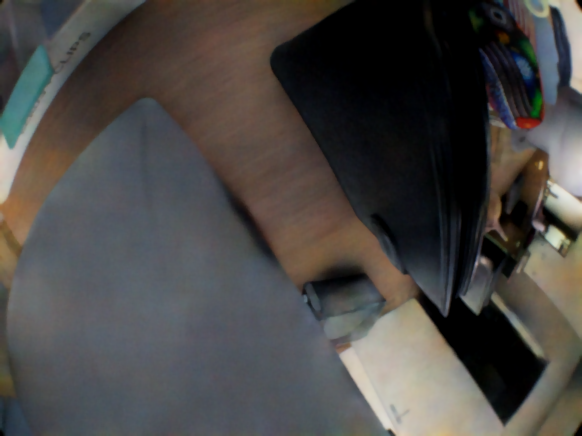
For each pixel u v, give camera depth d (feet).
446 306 0.227
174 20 0.220
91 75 0.206
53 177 0.244
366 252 0.580
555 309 3.120
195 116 0.309
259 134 0.356
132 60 0.227
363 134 0.187
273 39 0.283
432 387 4.507
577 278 2.091
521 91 0.169
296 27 0.280
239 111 0.328
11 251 1.086
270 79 0.316
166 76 0.262
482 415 2.862
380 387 5.212
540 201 3.463
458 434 2.869
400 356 5.781
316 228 0.486
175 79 0.270
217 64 0.280
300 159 0.399
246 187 0.395
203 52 0.263
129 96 0.254
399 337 6.321
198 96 0.296
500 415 4.363
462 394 3.808
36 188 0.229
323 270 0.560
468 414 3.187
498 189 0.742
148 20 0.203
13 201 0.200
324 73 0.170
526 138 0.486
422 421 3.802
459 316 12.134
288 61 0.225
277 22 0.269
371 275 0.643
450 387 4.205
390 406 4.593
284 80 0.289
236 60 0.285
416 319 6.584
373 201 0.297
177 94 0.283
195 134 0.323
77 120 0.228
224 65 0.284
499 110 0.246
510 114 0.228
